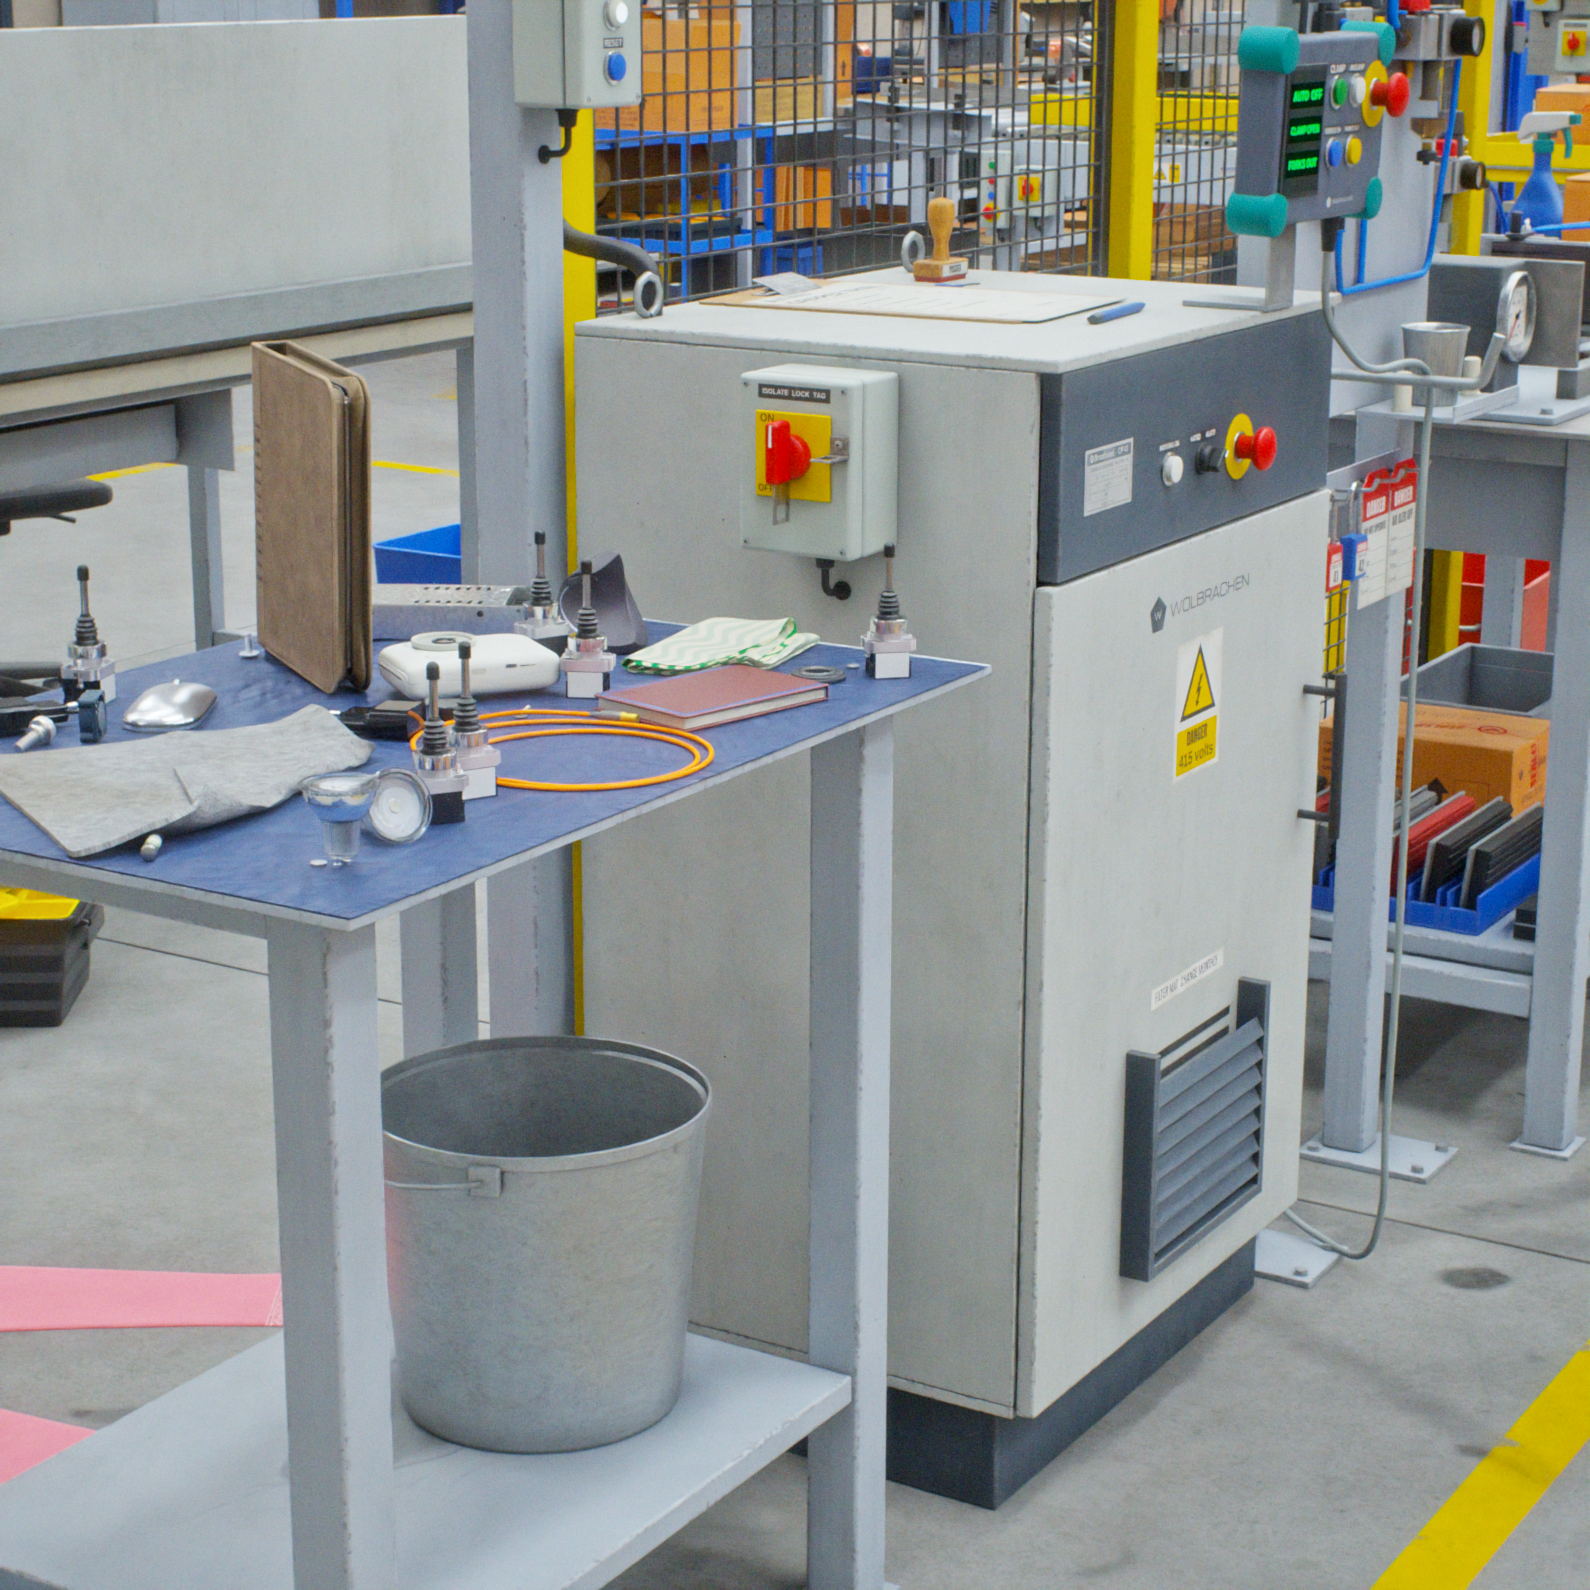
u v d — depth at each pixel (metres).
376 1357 2.052
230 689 2.431
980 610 2.663
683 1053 2.929
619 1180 2.430
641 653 2.507
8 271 4.209
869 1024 2.562
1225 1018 3.072
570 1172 2.410
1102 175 3.870
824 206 13.432
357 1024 1.987
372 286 4.793
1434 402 3.366
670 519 2.807
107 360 4.389
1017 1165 2.766
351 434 2.352
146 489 8.122
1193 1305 3.209
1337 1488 2.916
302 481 2.403
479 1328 2.457
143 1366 3.154
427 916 2.764
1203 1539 2.822
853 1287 2.610
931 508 2.666
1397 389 3.327
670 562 2.817
